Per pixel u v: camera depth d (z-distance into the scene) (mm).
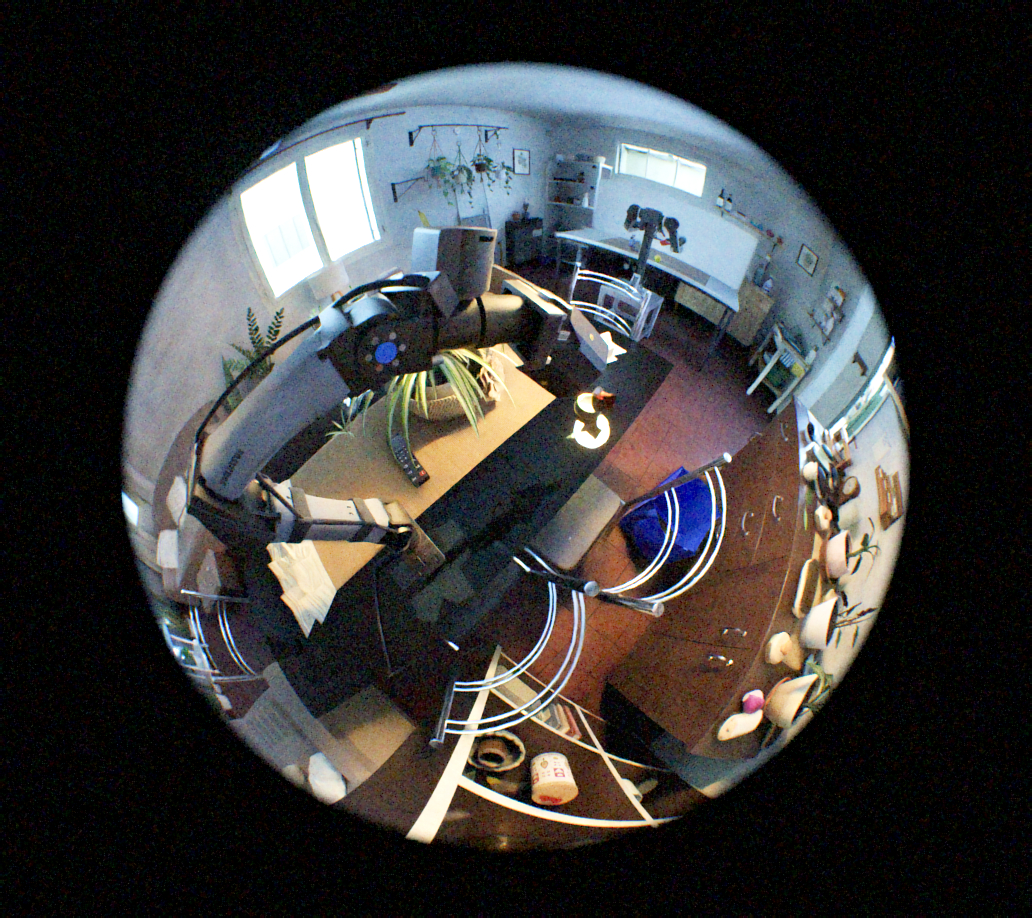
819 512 391
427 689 836
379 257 1598
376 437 636
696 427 1562
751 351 2103
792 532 423
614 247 1603
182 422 711
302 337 1523
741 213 920
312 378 142
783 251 873
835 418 884
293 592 403
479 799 97
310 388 146
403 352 176
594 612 1038
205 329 629
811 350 948
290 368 134
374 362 164
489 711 456
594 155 1449
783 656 215
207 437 112
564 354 335
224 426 117
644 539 1022
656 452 1462
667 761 342
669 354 1973
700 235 1338
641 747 483
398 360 179
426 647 953
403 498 551
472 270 164
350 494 554
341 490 559
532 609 1059
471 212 1848
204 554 732
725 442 1499
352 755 254
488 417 660
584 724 556
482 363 471
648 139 825
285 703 284
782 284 1194
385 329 151
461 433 636
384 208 1237
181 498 667
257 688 517
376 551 488
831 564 272
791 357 1125
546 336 234
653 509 909
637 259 1558
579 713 654
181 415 682
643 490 1341
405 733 534
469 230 135
